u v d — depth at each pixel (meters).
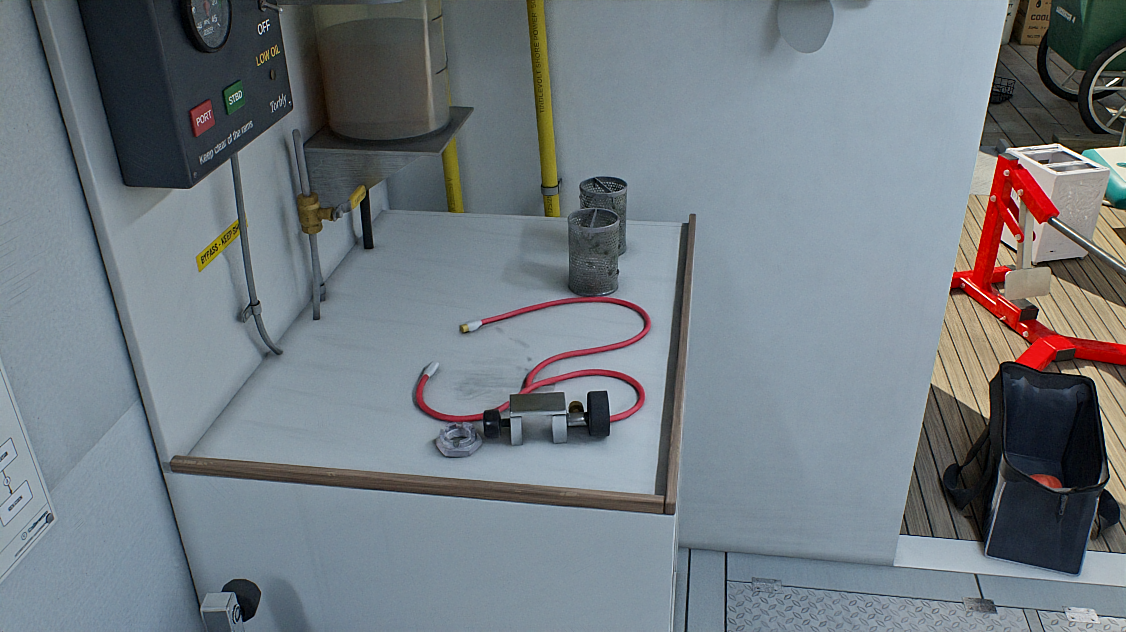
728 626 1.892
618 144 1.664
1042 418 2.265
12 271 0.814
